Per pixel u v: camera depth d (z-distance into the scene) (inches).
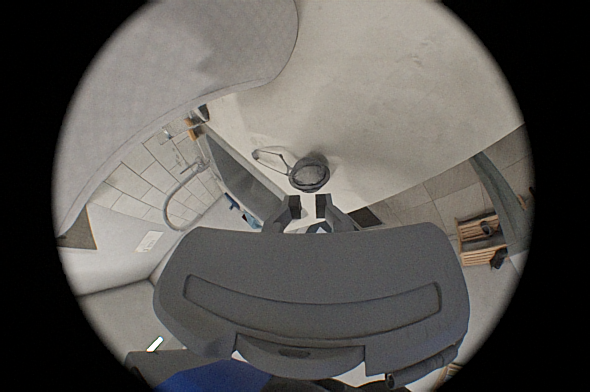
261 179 11.75
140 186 11.28
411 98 1.98
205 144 15.70
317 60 2.67
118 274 8.82
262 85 4.44
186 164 18.91
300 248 2.40
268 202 31.42
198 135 15.04
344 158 5.06
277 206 31.66
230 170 25.96
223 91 2.83
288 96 4.32
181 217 26.69
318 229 59.91
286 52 2.61
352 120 3.68
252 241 2.67
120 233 9.38
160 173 14.19
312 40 2.16
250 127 7.22
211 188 32.88
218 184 34.92
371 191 5.30
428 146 2.46
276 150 7.46
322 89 3.42
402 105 2.30
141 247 15.63
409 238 1.98
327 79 3.05
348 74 2.58
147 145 9.53
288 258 2.27
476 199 14.43
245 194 30.35
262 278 2.00
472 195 15.34
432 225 1.99
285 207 3.90
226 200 42.20
